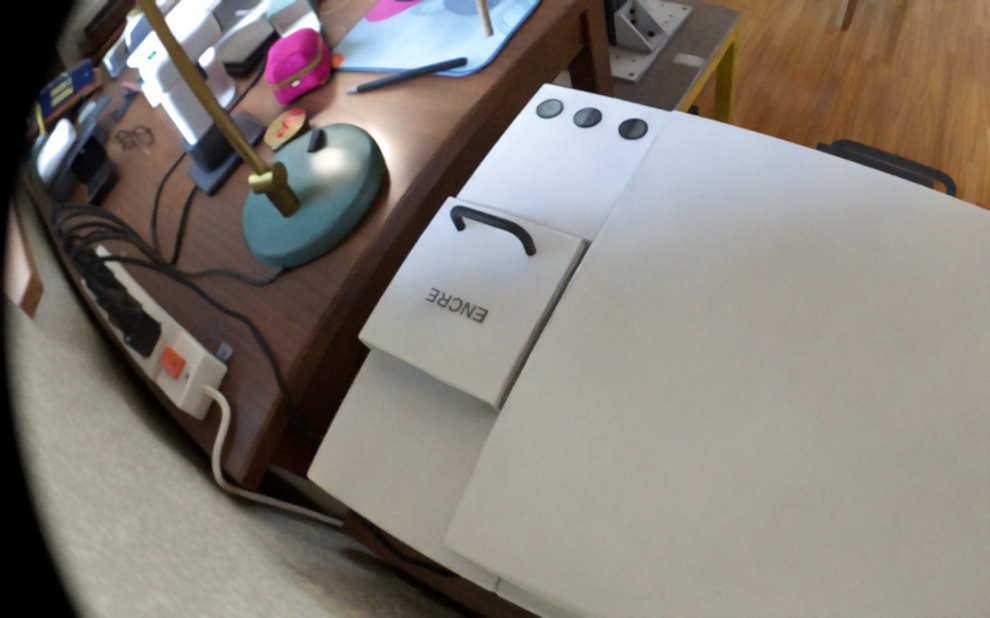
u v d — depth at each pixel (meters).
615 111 0.412
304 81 0.479
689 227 0.352
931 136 1.496
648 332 0.318
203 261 0.392
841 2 1.808
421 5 0.560
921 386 0.307
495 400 0.299
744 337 0.319
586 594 0.251
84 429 0.168
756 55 1.629
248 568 0.219
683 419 0.296
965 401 0.303
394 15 0.554
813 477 0.283
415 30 0.534
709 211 0.358
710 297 0.330
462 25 0.534
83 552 0.084
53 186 0.399
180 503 0.221
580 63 0.730
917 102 1.562
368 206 0.413
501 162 0.387
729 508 0.274
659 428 0.293
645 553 0.262
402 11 0.557
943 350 0.318
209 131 0.401
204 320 0.364
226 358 0.347
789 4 1.781
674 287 0.332
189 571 0.157
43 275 0.294
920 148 1.470
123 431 0.232
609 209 0.368
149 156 0.468
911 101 1.563
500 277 0.335
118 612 0.079
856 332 0.322
